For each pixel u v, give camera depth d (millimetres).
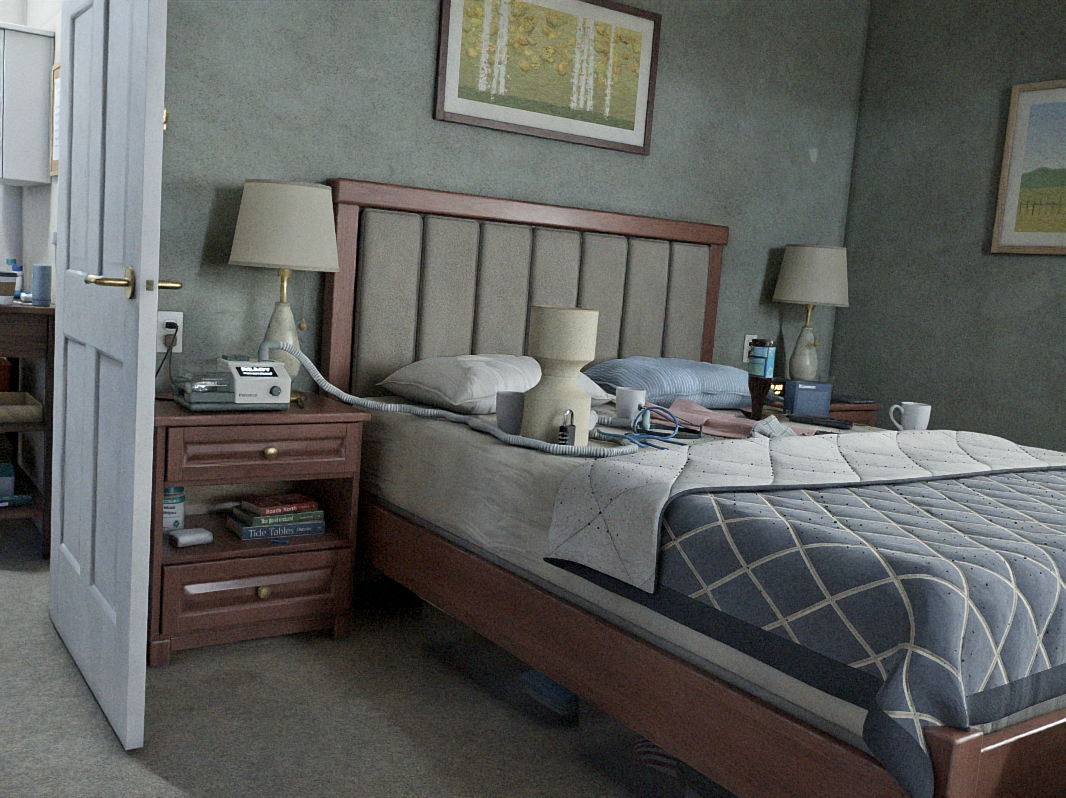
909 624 1438
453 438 2526
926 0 4073
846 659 1528
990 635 1471
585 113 3522
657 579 1863
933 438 2689
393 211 3054
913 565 1502
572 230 3489
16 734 2117
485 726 2320
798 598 1603
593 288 3513
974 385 3912
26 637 2631
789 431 2718
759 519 1741
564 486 2092
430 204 3121
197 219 2833
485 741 2246
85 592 2366
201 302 2872
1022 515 1931
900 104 4173
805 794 1567
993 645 1477
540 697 2461
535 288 3377
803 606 1594
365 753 2150
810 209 4263
